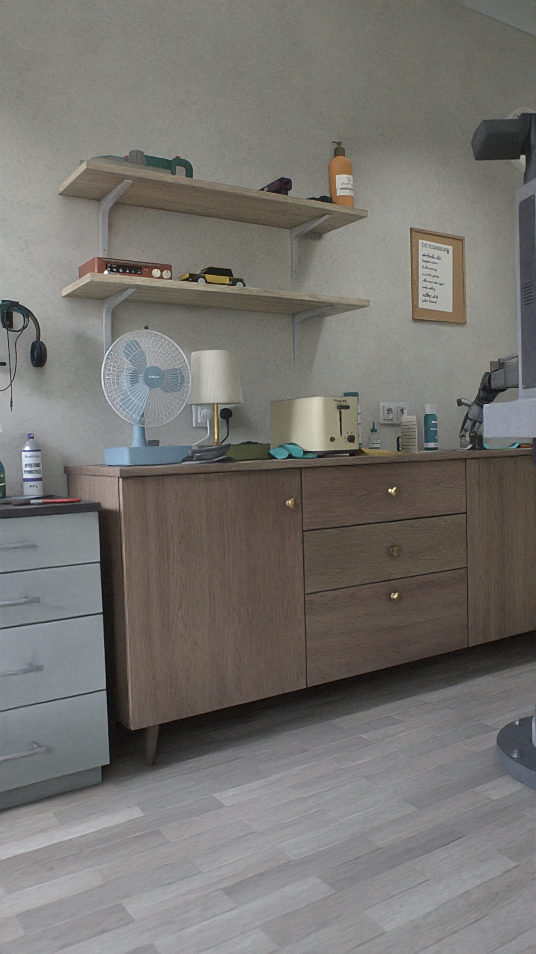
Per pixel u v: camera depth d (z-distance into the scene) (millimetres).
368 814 1700
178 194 2235
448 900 1368
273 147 2604
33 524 1752
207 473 2000
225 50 2491
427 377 3028
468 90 3118
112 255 2299
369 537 2309
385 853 1535
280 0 2603
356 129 2800
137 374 2101
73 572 1807
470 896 1377
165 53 2374
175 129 2401
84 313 2257
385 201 2886
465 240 3128
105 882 1461
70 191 2174
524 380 1785
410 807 1725
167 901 1393
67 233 2221
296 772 1930
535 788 1783
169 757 2047
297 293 2371
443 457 2458
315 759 2006
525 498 2703
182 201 2302
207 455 2000
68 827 1677
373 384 2876
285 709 2390
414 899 1375
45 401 2201
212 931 1301
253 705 2435
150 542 1916
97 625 1843
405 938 1266
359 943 1257
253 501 2080
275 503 2119
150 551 1917
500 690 2499
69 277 2229
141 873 1488
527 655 2882
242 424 2566
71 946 1268
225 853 1554
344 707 2391
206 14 2449
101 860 1539
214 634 2024
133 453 1986
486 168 3187
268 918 1333
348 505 2261
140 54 2328
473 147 1837
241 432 2564
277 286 2628
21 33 2130
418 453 2460
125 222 2319
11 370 2145
